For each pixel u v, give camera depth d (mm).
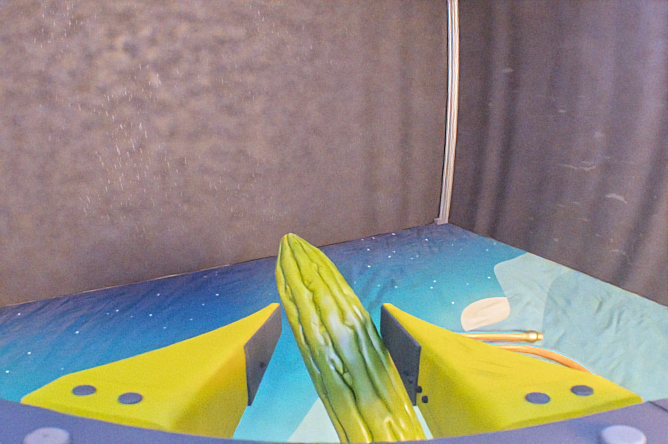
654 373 346
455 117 867
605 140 558
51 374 378
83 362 414
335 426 122
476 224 910
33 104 456
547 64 609
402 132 832
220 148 650
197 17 526
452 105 848
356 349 134
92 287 623
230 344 88
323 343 137
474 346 85
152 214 637
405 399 124
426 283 657
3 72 407
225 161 665
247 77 619
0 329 460
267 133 681
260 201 735
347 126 759
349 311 148
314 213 808
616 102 514
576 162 622
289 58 638
